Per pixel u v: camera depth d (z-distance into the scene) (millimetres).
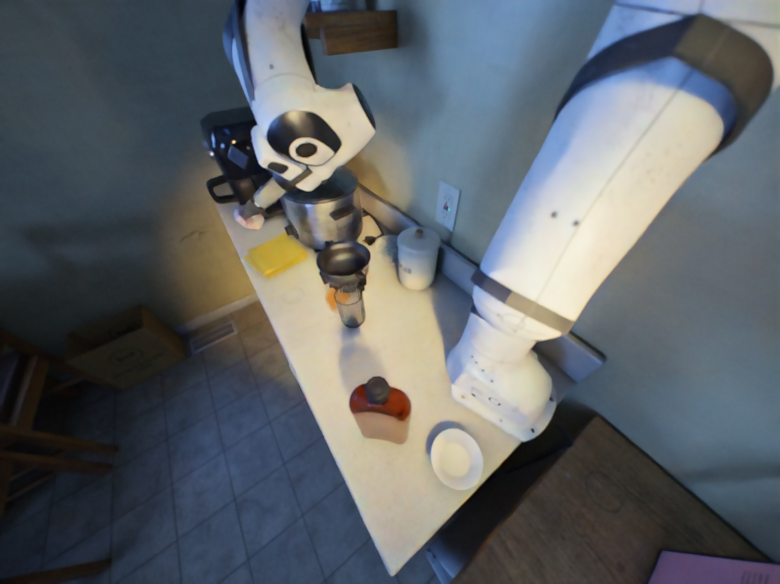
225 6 1000
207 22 998
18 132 904
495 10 382
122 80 965
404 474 439
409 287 718
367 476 438
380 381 331
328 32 474
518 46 378
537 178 229
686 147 168
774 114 239
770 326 299
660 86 153
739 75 132
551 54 352
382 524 397
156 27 938
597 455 501
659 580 377
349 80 757
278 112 314
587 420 591
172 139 1138
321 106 336
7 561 1025
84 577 952
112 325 1424
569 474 482
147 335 1370
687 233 321
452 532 847
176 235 1367
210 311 1750
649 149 172
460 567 510
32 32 811
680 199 313
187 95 1084
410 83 575
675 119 158
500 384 446
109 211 1161
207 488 1167
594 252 212
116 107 995
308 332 636
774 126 242
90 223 1149
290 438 1295
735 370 342
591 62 175
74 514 1117
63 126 951
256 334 1716
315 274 774
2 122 875
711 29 128
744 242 287
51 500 1152
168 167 1186
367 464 450
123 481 1192
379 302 695
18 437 962
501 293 230
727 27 128
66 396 1424
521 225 237
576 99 194
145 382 1511
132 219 1224
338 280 668
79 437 1321
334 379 554
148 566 1007
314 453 1249
